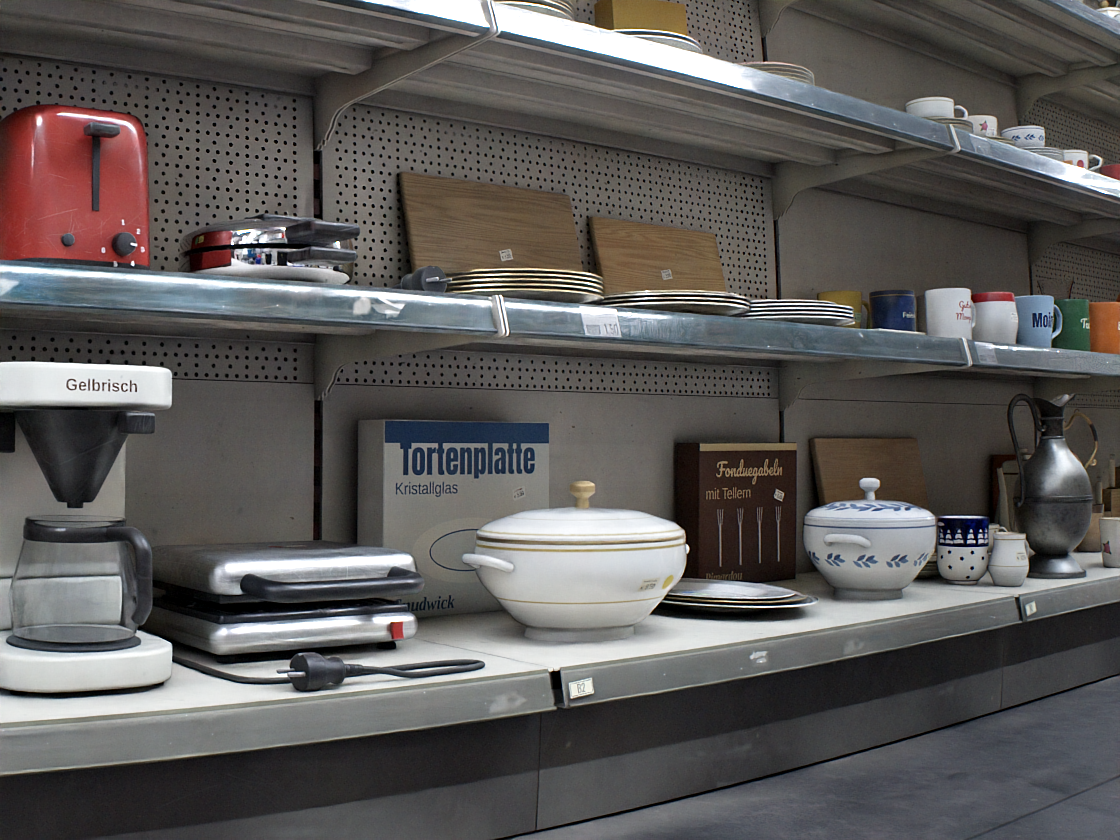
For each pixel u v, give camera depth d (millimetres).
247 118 1791
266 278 1381
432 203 1794
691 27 2088
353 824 1187
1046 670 1759
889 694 1561
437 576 1691
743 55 2144
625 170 1992
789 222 2169
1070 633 1797
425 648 1422
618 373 2067
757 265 2122
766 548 2007
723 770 1410
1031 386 2537
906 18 2222
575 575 1399
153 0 1378
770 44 2181
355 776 1190
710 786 1399
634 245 1960
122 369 1187
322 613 1373
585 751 1315
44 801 1059
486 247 1816
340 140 1855
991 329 1925
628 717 1344
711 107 1730
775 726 1453
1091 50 2286
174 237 1643
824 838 1195
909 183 2152
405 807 1213
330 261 1344
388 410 1768
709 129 1882
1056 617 1776
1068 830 1128
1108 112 2790
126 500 1595
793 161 2110
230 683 1217
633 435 1967
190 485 1633
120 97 1621
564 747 1303
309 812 1167
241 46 1539
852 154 1993
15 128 1288
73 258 1261
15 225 1271
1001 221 2505
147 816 1098
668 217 2029
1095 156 2115
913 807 1270
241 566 1325
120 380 1185
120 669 1154
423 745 1225
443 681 1215
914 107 1938
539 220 1877
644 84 1655
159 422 1620
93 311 1181
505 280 1491
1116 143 2822
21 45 1563
